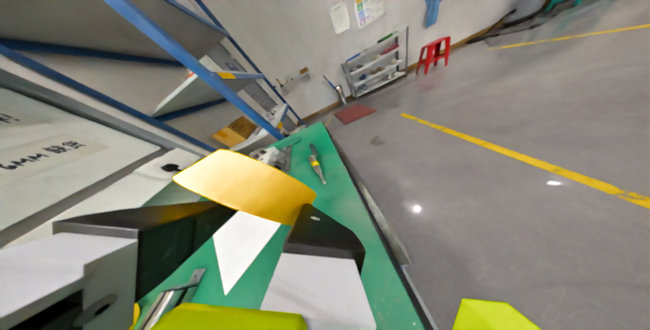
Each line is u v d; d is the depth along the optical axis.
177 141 0.615
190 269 0.263
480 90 1.251
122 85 0.549
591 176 0.557
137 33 0.545
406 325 0.105
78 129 0.376
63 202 0.317
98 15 0.421
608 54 0.933
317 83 2.598
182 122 0.687
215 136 0.740
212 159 0.076
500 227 0.566
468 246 0.568
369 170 1.138
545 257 0.468
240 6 1.704
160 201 0.460
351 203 0.209
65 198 0.322
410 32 2.113
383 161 1.142
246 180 0.068
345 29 1.989
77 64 0.468
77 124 0.379
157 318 0.177
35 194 0.283
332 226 0.050
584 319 0.371
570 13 1.523
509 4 1.974
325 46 2.138
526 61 1.260
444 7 1.922
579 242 0.460
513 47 1.535
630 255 0.406
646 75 0.736
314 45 2.112
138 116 0.520
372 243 0.157
